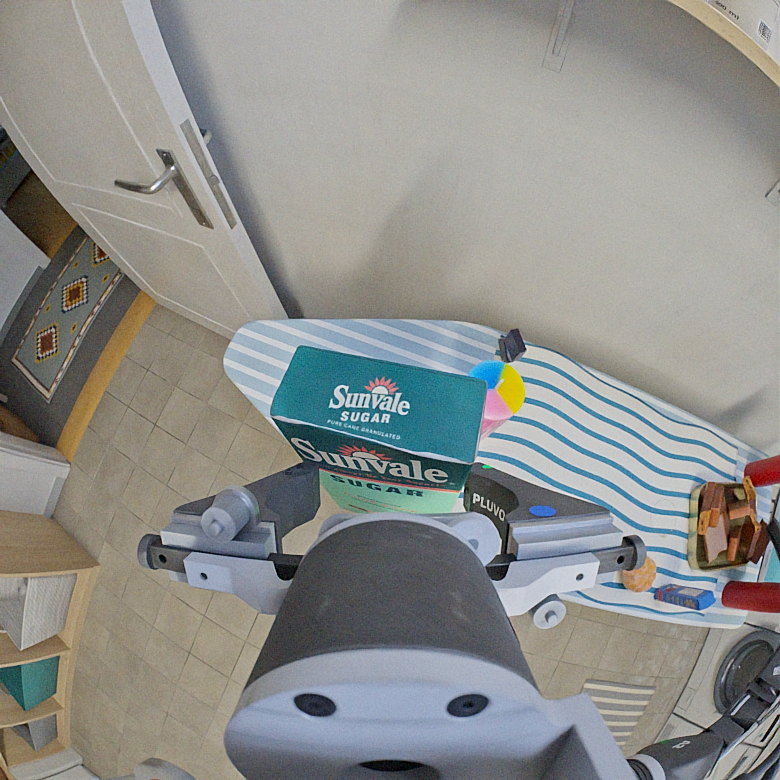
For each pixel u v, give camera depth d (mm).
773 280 339
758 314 407
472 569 72
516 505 136
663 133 289
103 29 211
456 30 292
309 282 1044
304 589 64
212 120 550
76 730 837
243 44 375
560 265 579
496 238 594
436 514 97
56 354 1521
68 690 920
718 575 438
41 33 159
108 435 1394
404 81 384
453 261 703
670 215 380
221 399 1454
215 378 1484
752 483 469
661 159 320
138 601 1168
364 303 1028
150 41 262
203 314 1340
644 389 777
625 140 327
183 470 1356
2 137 2020
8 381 1476
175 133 408
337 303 1099
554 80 304
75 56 252
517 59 300
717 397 644
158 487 1330
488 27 275
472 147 446
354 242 778
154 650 1101
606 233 470
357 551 71
